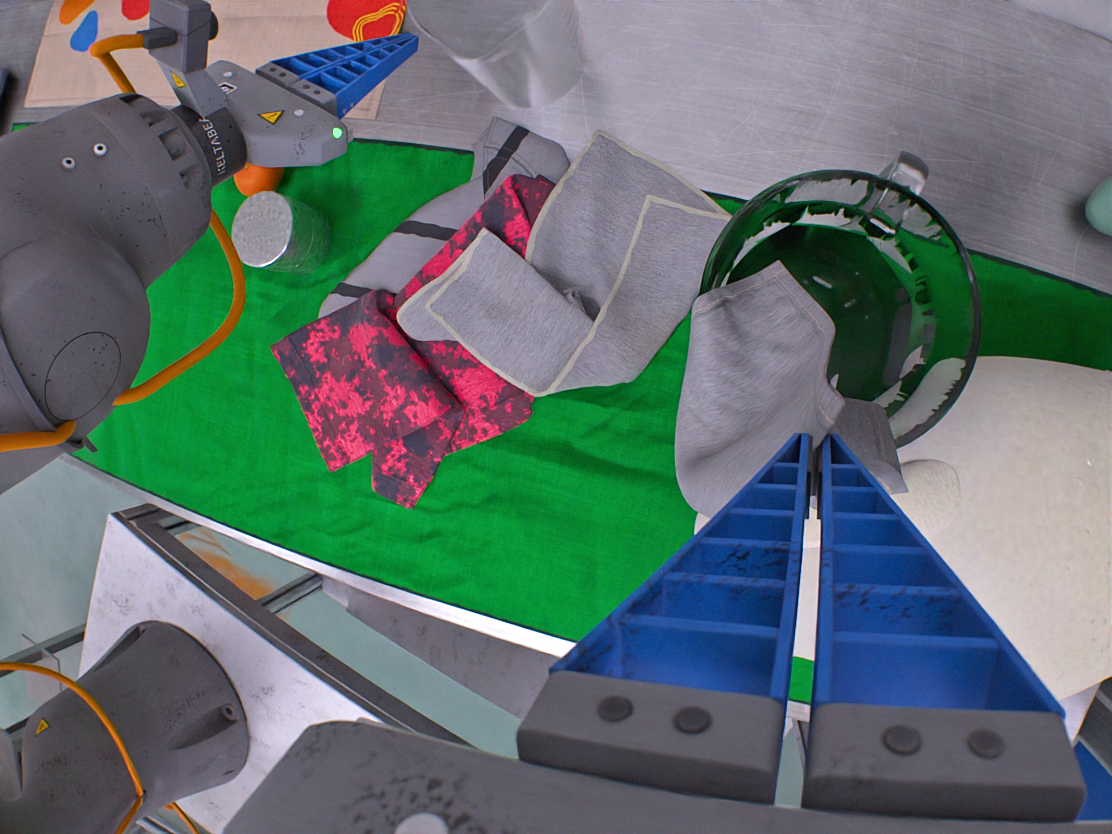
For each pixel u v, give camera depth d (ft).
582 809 0.198
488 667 4.098
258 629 2.225
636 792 0.206
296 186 1.920
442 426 1.869
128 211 0.840
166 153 0.880
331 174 1.893
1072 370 1.054
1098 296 1.507
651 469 1.793
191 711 2.059
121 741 1.680
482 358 1.736
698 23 1.652
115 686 1.923
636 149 1.722
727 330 0.954
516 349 1.715
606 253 1.743
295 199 1.924
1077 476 0.893
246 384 2.019
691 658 0.312
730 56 1.647
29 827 1.322
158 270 0.970
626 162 1.716
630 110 1.714
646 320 1.696
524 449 1.856
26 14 2.147
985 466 0.964
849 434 0.784
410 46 1.381
